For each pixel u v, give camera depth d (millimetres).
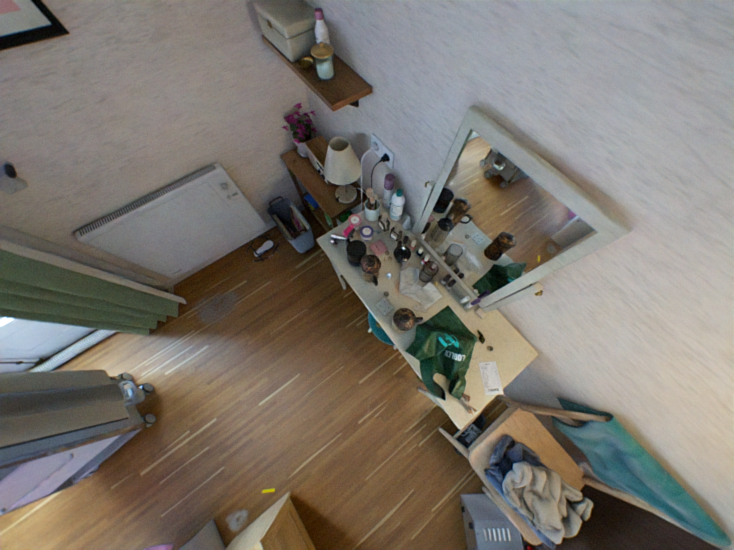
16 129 810
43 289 1026
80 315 1191
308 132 1358
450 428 1485
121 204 1179
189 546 1132
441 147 740
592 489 1127
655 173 391
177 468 1400
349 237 1083
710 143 329
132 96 919
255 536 1065
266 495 1360
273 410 1510
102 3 727
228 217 1529
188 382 1562
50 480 1106
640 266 485
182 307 1736
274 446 1443
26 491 1037
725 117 308
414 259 1064
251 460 1417
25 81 749
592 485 980
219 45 958
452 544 1293
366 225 1123
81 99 847
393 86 756
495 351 929
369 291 1010
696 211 377
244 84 1110
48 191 979
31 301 1021
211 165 1269
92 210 1124
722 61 288
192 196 1279
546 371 972
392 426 1486
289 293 1781
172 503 1342
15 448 905
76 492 1354
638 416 714
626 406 730
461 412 854
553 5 375
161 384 1556
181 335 1666
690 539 789
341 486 1378
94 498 1346
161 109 1000
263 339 1662
